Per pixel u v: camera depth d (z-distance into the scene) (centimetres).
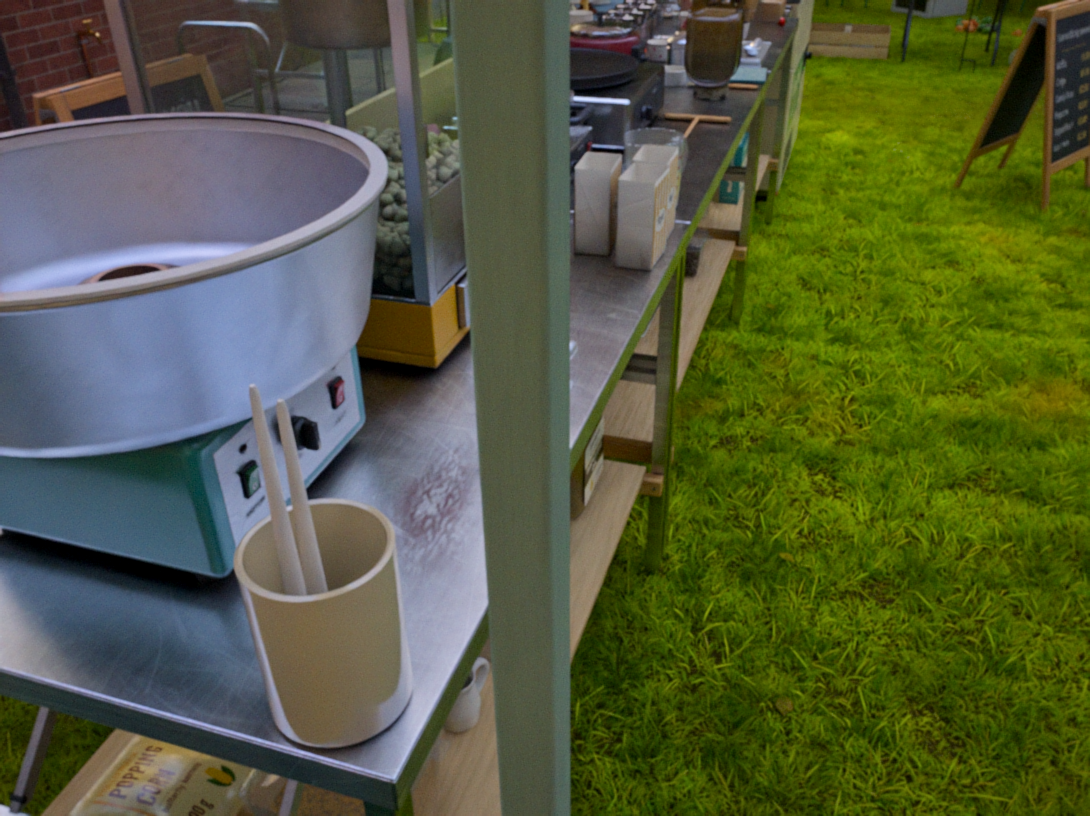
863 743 174.1
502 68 29.4
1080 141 424.9
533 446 36.7
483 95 30.1
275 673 70.4
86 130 106.7
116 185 109.9
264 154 109.2
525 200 31.5
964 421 268.4
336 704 71.1
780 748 172.1
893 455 255.9
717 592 210.5
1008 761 169.7
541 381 35.0
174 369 73.6
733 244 304.7
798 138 517.0
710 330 317.5
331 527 76.4
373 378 124.6
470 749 137.2
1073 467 245.3
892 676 187.3
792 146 465.7
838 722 178.0
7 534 97.3
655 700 183.2
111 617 86.8
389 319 122.3
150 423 75.8
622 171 198.0
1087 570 213.6
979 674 188.9
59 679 80.4
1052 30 385.5
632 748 174.9
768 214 402.3
